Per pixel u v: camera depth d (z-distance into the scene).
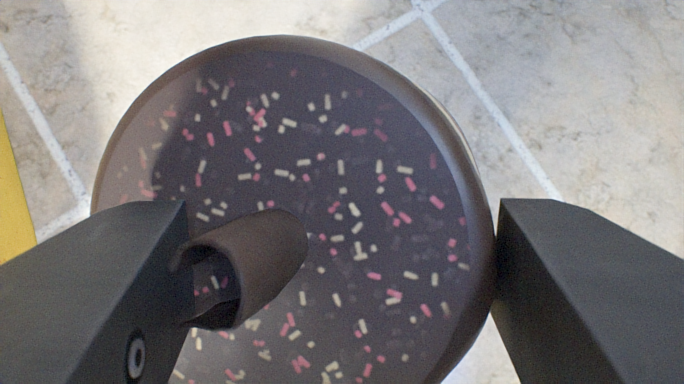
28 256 0.087
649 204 0.234
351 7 0.245
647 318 0.070
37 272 0.083
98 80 0.233
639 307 0.073
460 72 0.241
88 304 0.074
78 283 0.079
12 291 0.078
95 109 0.231
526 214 0.100
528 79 0.242
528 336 0.091
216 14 0.241
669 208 0.234
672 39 0.249
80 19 0.238
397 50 0.242
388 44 0.242
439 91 0.239
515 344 0.098
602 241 0.090
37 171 0.225
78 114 0.230
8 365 0.063
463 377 0.218
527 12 0.248
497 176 0.233
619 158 0.237
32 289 0.078
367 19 0.244
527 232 0.093
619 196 0.234
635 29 0.249
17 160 0.226
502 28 0.246
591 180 0.235
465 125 0.237
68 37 0.236
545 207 0.103
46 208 0.223
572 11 0.249
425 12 0.246
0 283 0.080
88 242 0.091
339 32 0.242
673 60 0.247
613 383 0.062
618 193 0.234
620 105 0.242
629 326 0.069
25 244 0.207
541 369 0.085
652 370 0.061
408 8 0.246
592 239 0.091
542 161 0.235
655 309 0.072
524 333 0.093
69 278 0.081
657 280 0.079
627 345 0.065
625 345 0.065
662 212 0.234
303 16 0.243
